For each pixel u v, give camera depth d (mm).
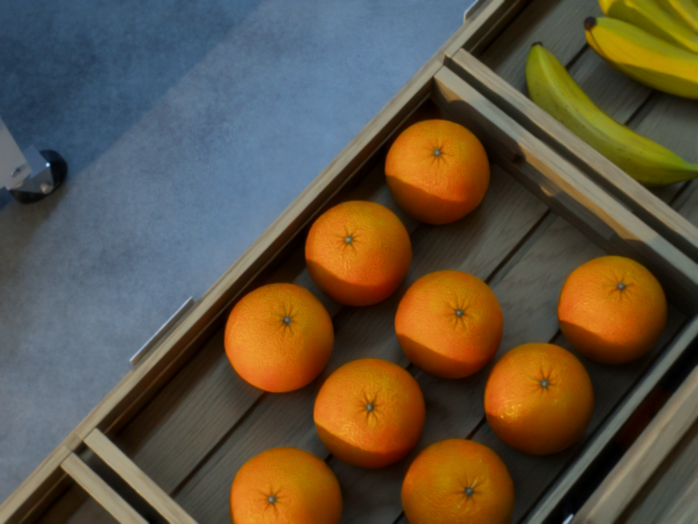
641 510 575
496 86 882
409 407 801
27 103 1516
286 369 812
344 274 830
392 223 842
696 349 1238
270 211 1474
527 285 894
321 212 896
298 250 901
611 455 1204
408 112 900
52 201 1476
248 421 870
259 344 809
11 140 1298
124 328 1427
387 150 928
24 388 1404
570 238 906
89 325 1428
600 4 924
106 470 858
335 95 1523
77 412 1396
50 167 1419
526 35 958
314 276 852
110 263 1452
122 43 1543
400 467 852
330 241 834
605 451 1205
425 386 870
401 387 803
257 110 1516
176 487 847
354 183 916
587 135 894
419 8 1562
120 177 1486
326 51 1542
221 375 872
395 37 1549
